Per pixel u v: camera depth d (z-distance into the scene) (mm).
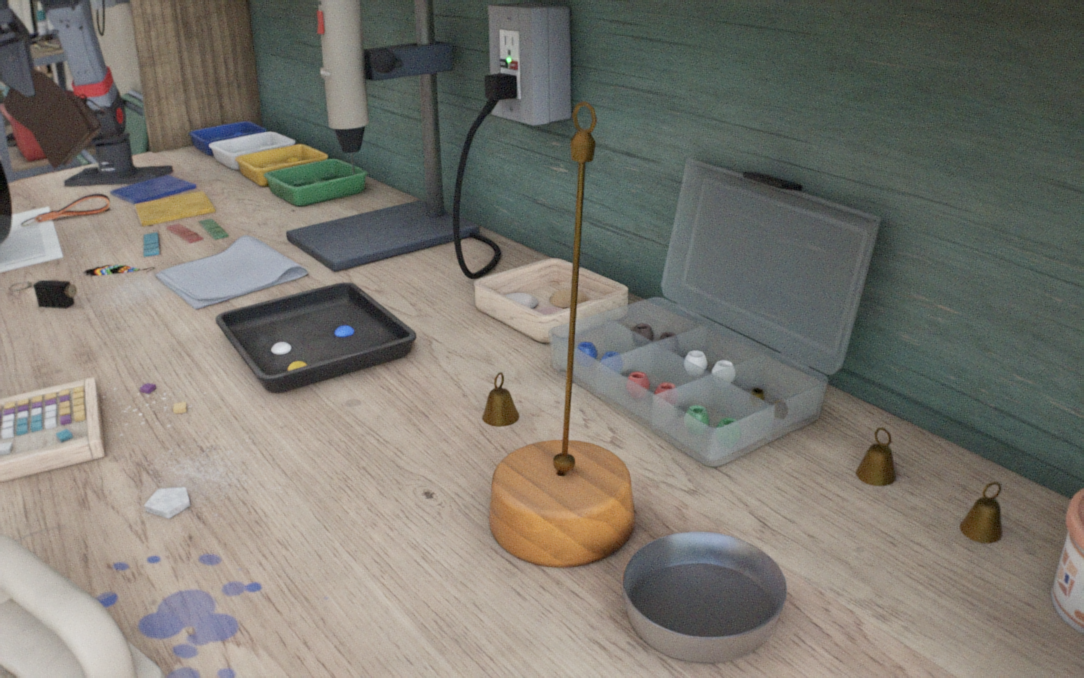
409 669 471
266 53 1618
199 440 686
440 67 1058
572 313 520
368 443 682
